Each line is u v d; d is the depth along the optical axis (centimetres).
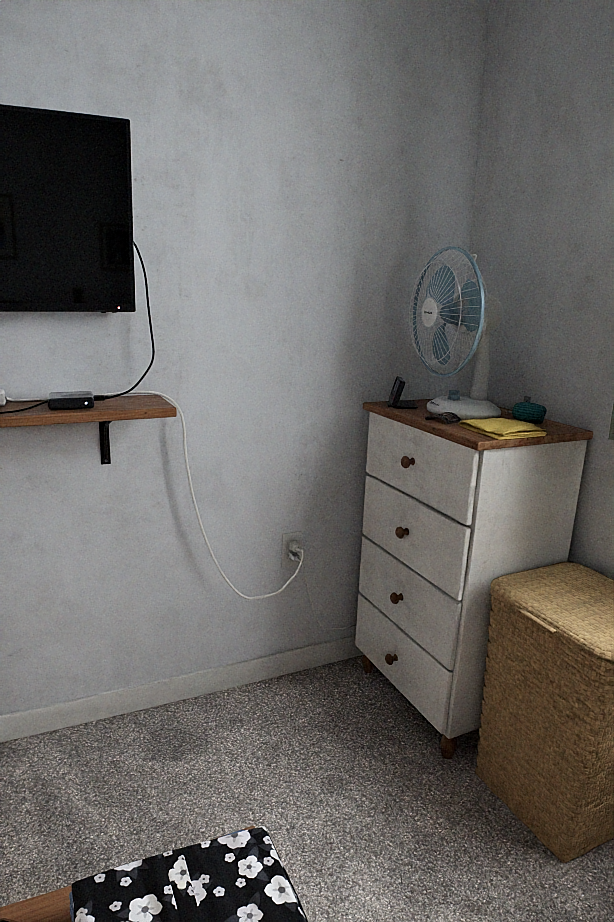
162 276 153.1
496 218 178.3
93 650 171.5
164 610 177.9
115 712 178.4
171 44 139.6
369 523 186.0
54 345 146.5
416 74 167.5
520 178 168.3
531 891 127.3
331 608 204.2
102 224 136.9
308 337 174.7
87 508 160.4
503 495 145.5
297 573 182.7
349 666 207.3
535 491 150.0
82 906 65.6
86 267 137.9
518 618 137.7
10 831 137.6
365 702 189.0
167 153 145.8
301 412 180.1
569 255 156.0
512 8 163.6
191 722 177.4
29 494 153.0
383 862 134.1
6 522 152.4
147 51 137.9
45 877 126.8
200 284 157.7
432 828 143.4
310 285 170.8
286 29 149.6
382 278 179.9
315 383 179.6
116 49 135.1
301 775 158.9
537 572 150.2
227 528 179.7
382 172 171.0
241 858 72.7
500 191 175.7
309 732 175.1
